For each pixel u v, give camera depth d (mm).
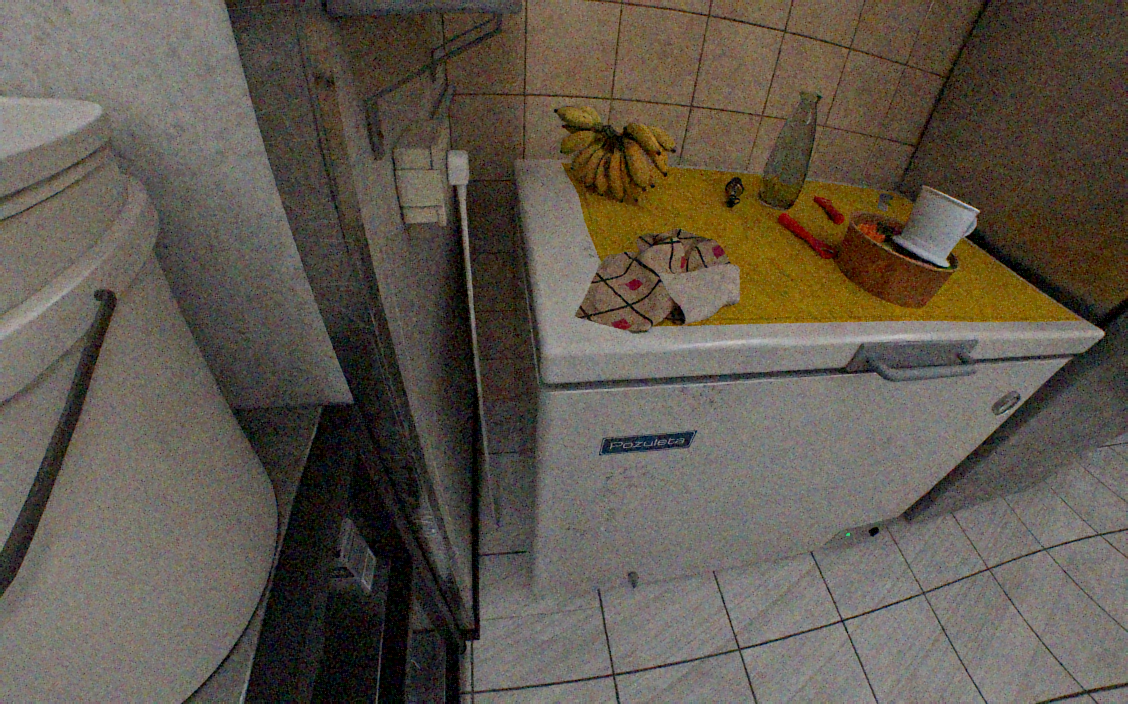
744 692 902
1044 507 1275
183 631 172
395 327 395
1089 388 699
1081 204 638
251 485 237
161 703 172
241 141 209
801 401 573
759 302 530
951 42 818
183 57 174
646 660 960
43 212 99
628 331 469
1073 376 671
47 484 88
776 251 645
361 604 476
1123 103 584
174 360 169
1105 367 643
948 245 487
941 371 492
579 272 554
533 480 659
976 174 837
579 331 464
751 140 987
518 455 1281
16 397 95
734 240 660
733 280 520
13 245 91
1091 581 1073
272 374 330
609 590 1087
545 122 915
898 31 802
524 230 645
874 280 558
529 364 625
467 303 1235
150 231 148
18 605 105
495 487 1298
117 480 131
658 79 872
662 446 601
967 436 773
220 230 241
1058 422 800
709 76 873
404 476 448
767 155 1018
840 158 1035
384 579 501
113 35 161
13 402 94
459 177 446
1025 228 740
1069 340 574
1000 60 737
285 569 249
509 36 783
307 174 226
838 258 630
